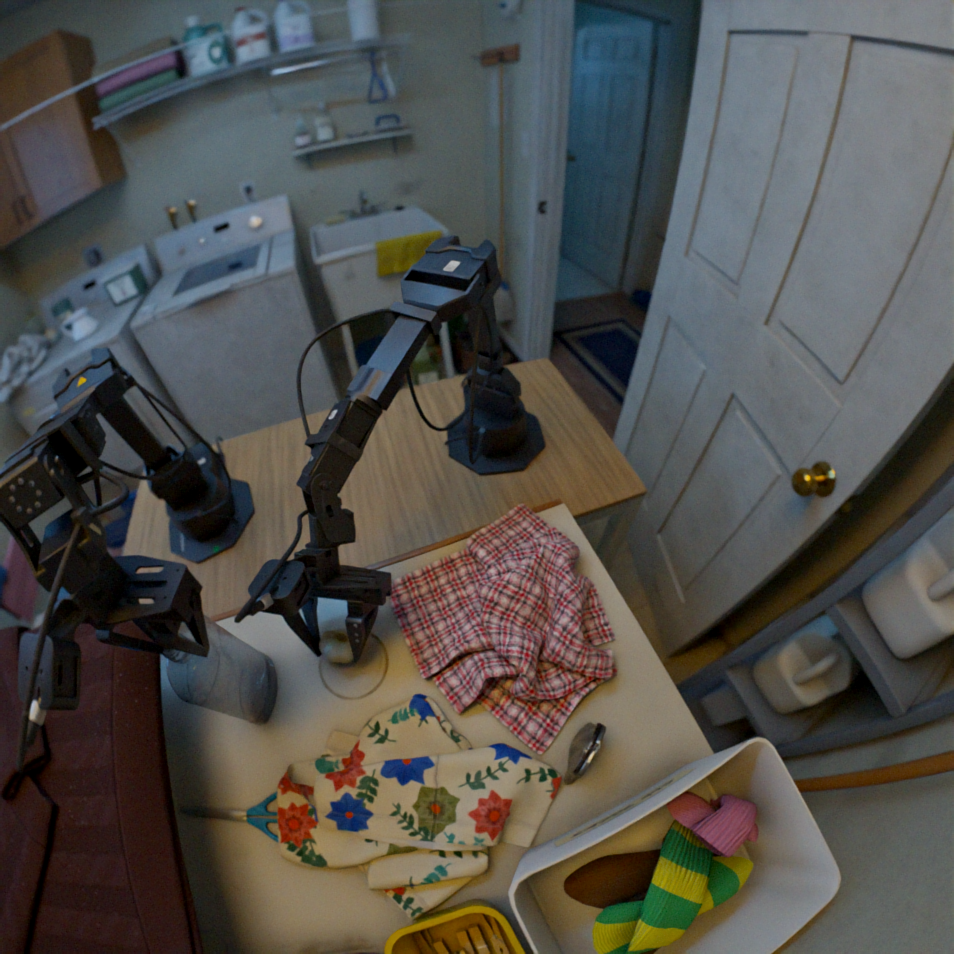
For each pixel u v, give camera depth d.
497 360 0.658
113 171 1.035
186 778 0.353
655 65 1.681
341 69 1.264
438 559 0.556
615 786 0.368
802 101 0.398
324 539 0.413
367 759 0.377
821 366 0.570
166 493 0.621
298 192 1.638
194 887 0.266
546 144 1.361
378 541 0.709
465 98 1.564
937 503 0.302
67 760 0.247
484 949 0.250
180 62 0.855
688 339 0.992
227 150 1.334
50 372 1.030
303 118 1.378
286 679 0.446
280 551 0.695
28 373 0.998
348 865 0.302
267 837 0.324
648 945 0.181
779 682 0.671
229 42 0.955
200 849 0.300
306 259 1.915
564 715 0.417
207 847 0.303
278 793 0.344
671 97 1.779
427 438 0.868
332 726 0.414
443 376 2.286
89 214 1.180
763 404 0.732
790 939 0.171
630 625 0.488
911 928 0.089
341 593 0.413
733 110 0.567
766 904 0.211
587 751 0.344
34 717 0.132
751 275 0.688
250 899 0.272
